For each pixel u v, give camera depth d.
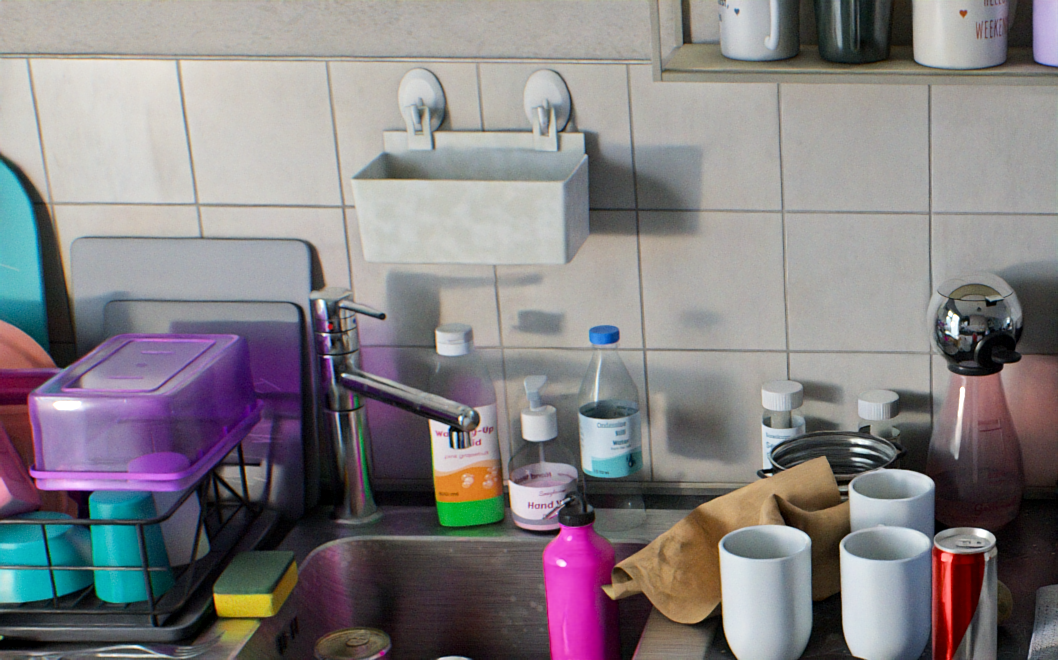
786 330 2.322
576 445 2.376
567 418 2.364
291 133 2.248
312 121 2.243
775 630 1.959
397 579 2.283
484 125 2.242
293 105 2.237
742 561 1.934
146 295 2.295
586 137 2.244
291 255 2.285
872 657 1.972
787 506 2.109
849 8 2.077
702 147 2.246
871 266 2.292
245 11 2.208
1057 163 2.246
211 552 2.227
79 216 2.287
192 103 2.238
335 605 2.268
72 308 2.326
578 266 2.298
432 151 2.235
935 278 2.295
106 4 2.208
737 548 1.998
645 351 2.334
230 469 2.304
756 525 2.156
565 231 2.151
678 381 2.345
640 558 2.089
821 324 2.318
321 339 2.215
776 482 2.138
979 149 2.242
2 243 2.269
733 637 1.973
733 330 2.322
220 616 2.084
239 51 2.224
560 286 2.307
